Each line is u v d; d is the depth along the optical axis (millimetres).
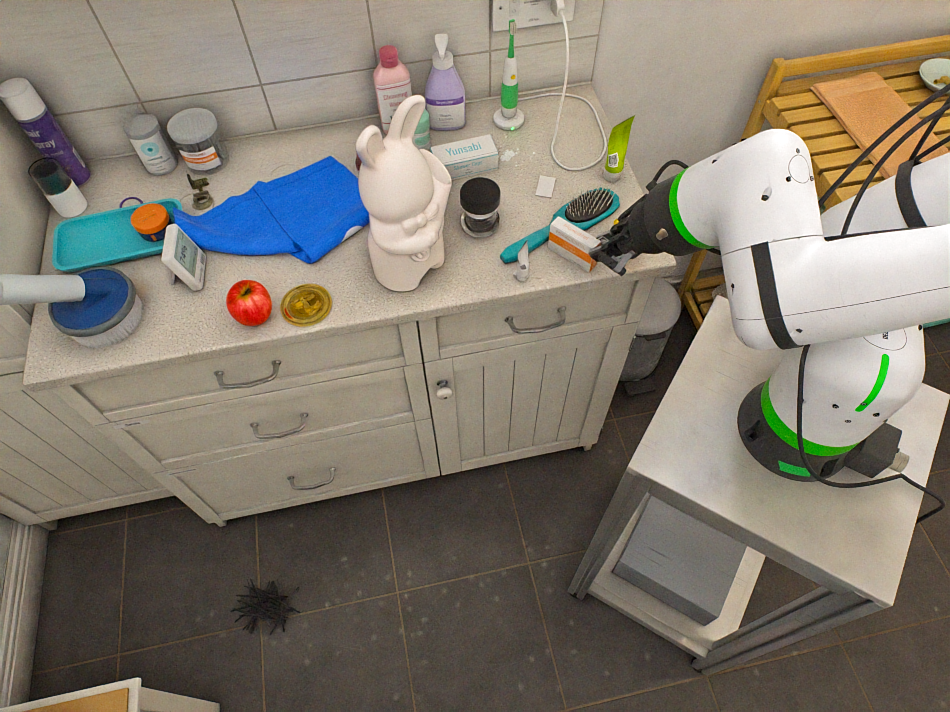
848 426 780
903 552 853
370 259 1026
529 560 1667
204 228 1089
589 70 1280
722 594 1376
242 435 1311
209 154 1156
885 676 1517
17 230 1047
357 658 1555
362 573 1656
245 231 1107
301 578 1652
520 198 1147
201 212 1143
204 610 1617
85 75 1082
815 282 664
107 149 1204
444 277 1061
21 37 1013
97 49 1052
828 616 954
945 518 1703
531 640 1569
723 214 724
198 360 1015
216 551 1691
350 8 1081
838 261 656
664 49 1286
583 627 1582
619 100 1367
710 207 741
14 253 1026
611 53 1268
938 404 961
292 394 1208
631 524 1557
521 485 1768
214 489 1494
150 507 1754
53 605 1629
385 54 1104
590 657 1548
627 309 1214
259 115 1211
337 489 1641
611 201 1117
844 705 1488
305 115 1231
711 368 999
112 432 1187
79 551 1697
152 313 1034
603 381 1432
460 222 1121
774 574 1638
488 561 1666
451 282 1056
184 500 1493
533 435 1626
